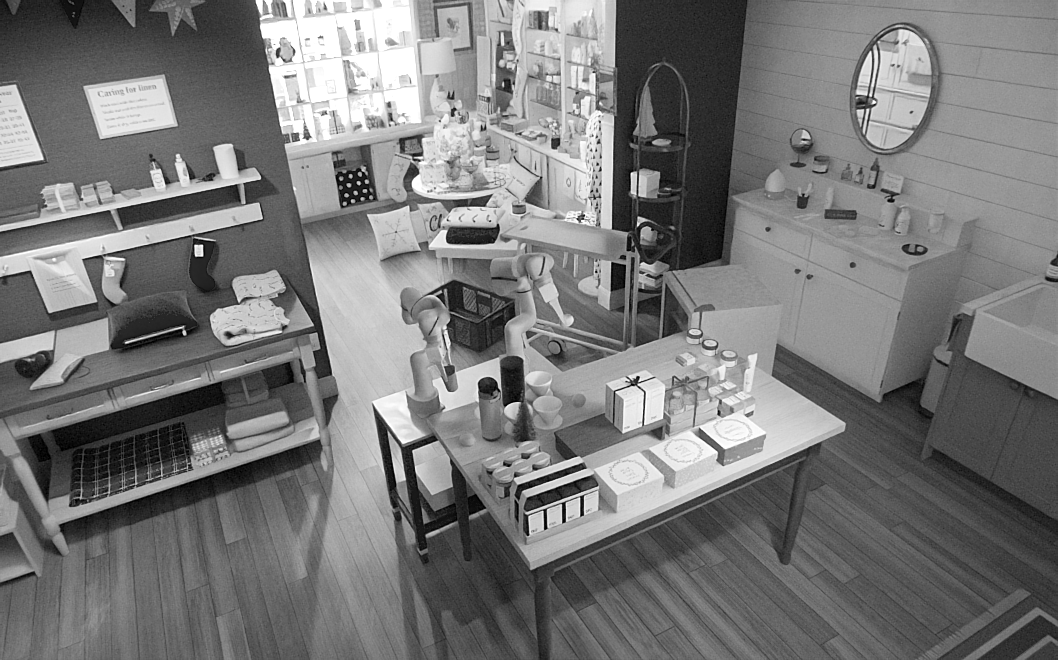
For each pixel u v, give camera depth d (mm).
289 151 6977
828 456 3787
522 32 6744
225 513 3706
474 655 2896
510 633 2976
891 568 3129
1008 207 3586
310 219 7348
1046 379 3007
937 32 3664
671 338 3401
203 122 3581
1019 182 3505
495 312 4926
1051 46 3231
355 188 7458
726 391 2858
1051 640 2775
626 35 4426
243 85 3590
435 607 3115
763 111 4848
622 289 5306
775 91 4709
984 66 3506
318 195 7257
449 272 6081
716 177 5254
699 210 5318
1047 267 3494
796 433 2739
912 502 3459
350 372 4816
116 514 3747
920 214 3899
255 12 3473
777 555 3237
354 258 6473
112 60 3294
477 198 6001
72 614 3192
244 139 3703
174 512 3735
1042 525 3279
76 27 3161
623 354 3306
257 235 3948
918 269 3696
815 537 3313
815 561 3192
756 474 2749
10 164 3279
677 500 2489
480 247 5570
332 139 7124
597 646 2896
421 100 7355
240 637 3036
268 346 3505
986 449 3377
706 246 5509
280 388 4322
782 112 4704
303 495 3791
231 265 3954
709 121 5002
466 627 3015
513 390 2941
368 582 3257
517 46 6829
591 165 5078
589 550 2487
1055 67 3238
